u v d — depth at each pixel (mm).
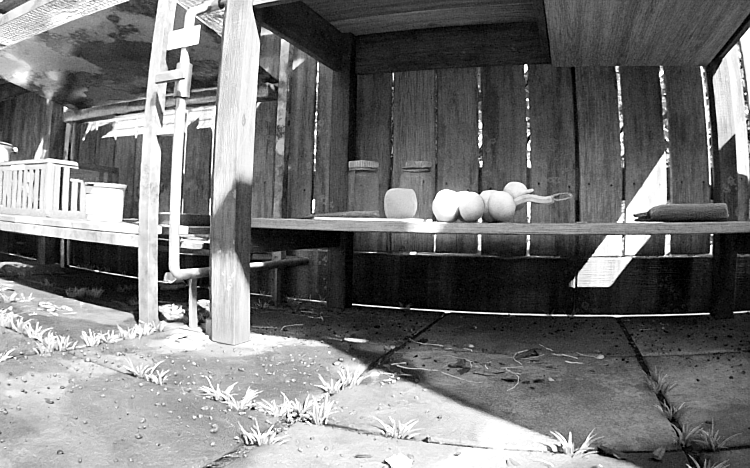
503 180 1355
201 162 1730
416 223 872
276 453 475
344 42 1453
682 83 1180
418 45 1402
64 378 614
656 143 1203
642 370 676
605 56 1131
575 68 1301
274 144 1627
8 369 598
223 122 965
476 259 1363
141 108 1688
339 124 1439
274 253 1497
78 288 1418
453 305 1376
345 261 1404
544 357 858
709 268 1119
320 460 465
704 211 770
